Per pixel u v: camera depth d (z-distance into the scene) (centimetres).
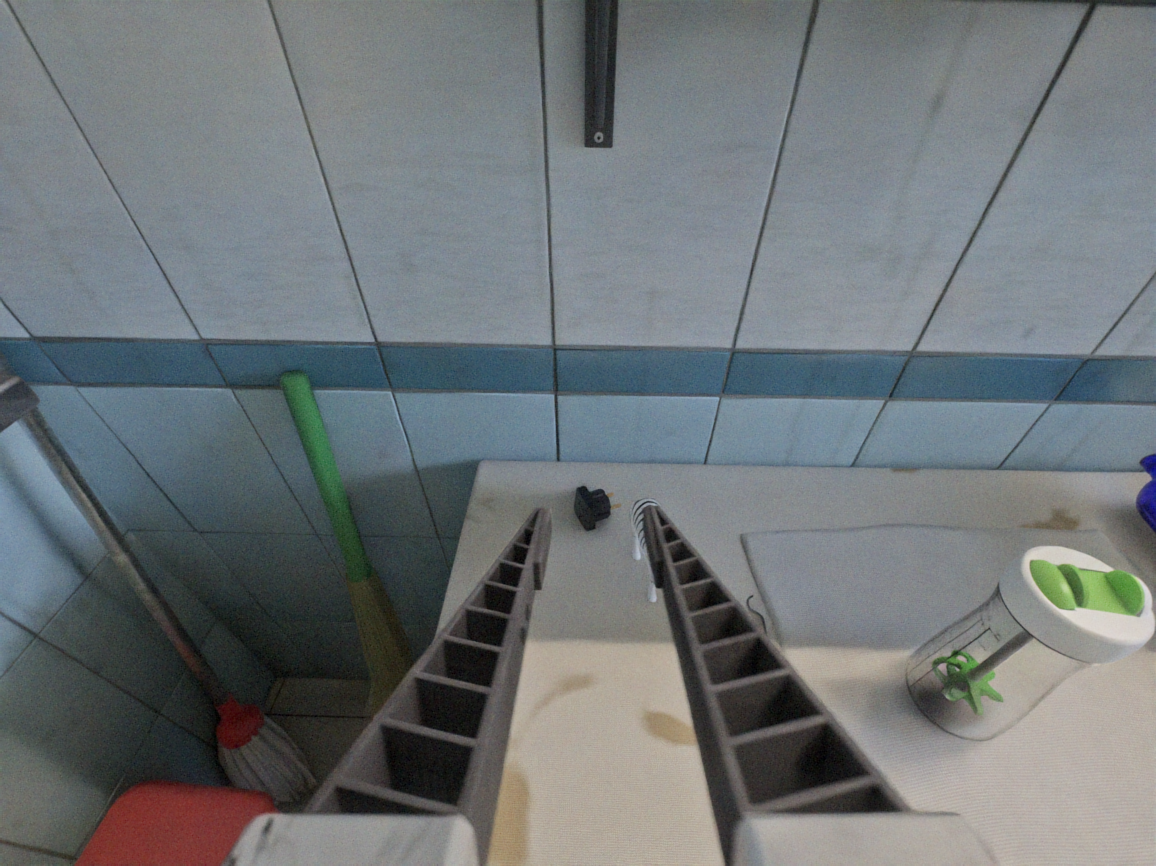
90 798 75.0
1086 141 40.8
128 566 67.4
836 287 50.0
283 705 116.7
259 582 91.1
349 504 68.9
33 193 45.4
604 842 36.7
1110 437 62.8
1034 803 38.4
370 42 37.5
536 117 40.7
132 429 65.6
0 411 32.5
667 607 11.6
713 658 8.8
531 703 43.9
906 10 35.6
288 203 45.7
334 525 68.4
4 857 63.6
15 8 36.4
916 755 40.9
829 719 7.1
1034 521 59.5
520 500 61.6
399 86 39.4
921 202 44.4
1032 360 55.3
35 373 59.6
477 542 56.8
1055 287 49.4
